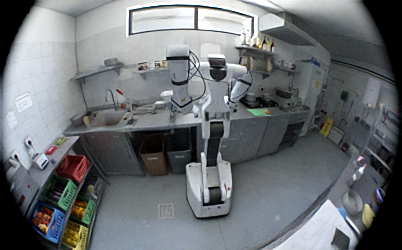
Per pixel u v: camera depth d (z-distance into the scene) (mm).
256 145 1606
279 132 1577
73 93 1067
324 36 1133
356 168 336
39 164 313
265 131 1489
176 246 705
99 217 771
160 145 1740
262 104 1545
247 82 777
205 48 1446
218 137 882
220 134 857
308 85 1575
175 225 924
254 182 1417
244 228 860
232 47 1497
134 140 1299
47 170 361
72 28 706
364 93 885
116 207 976
